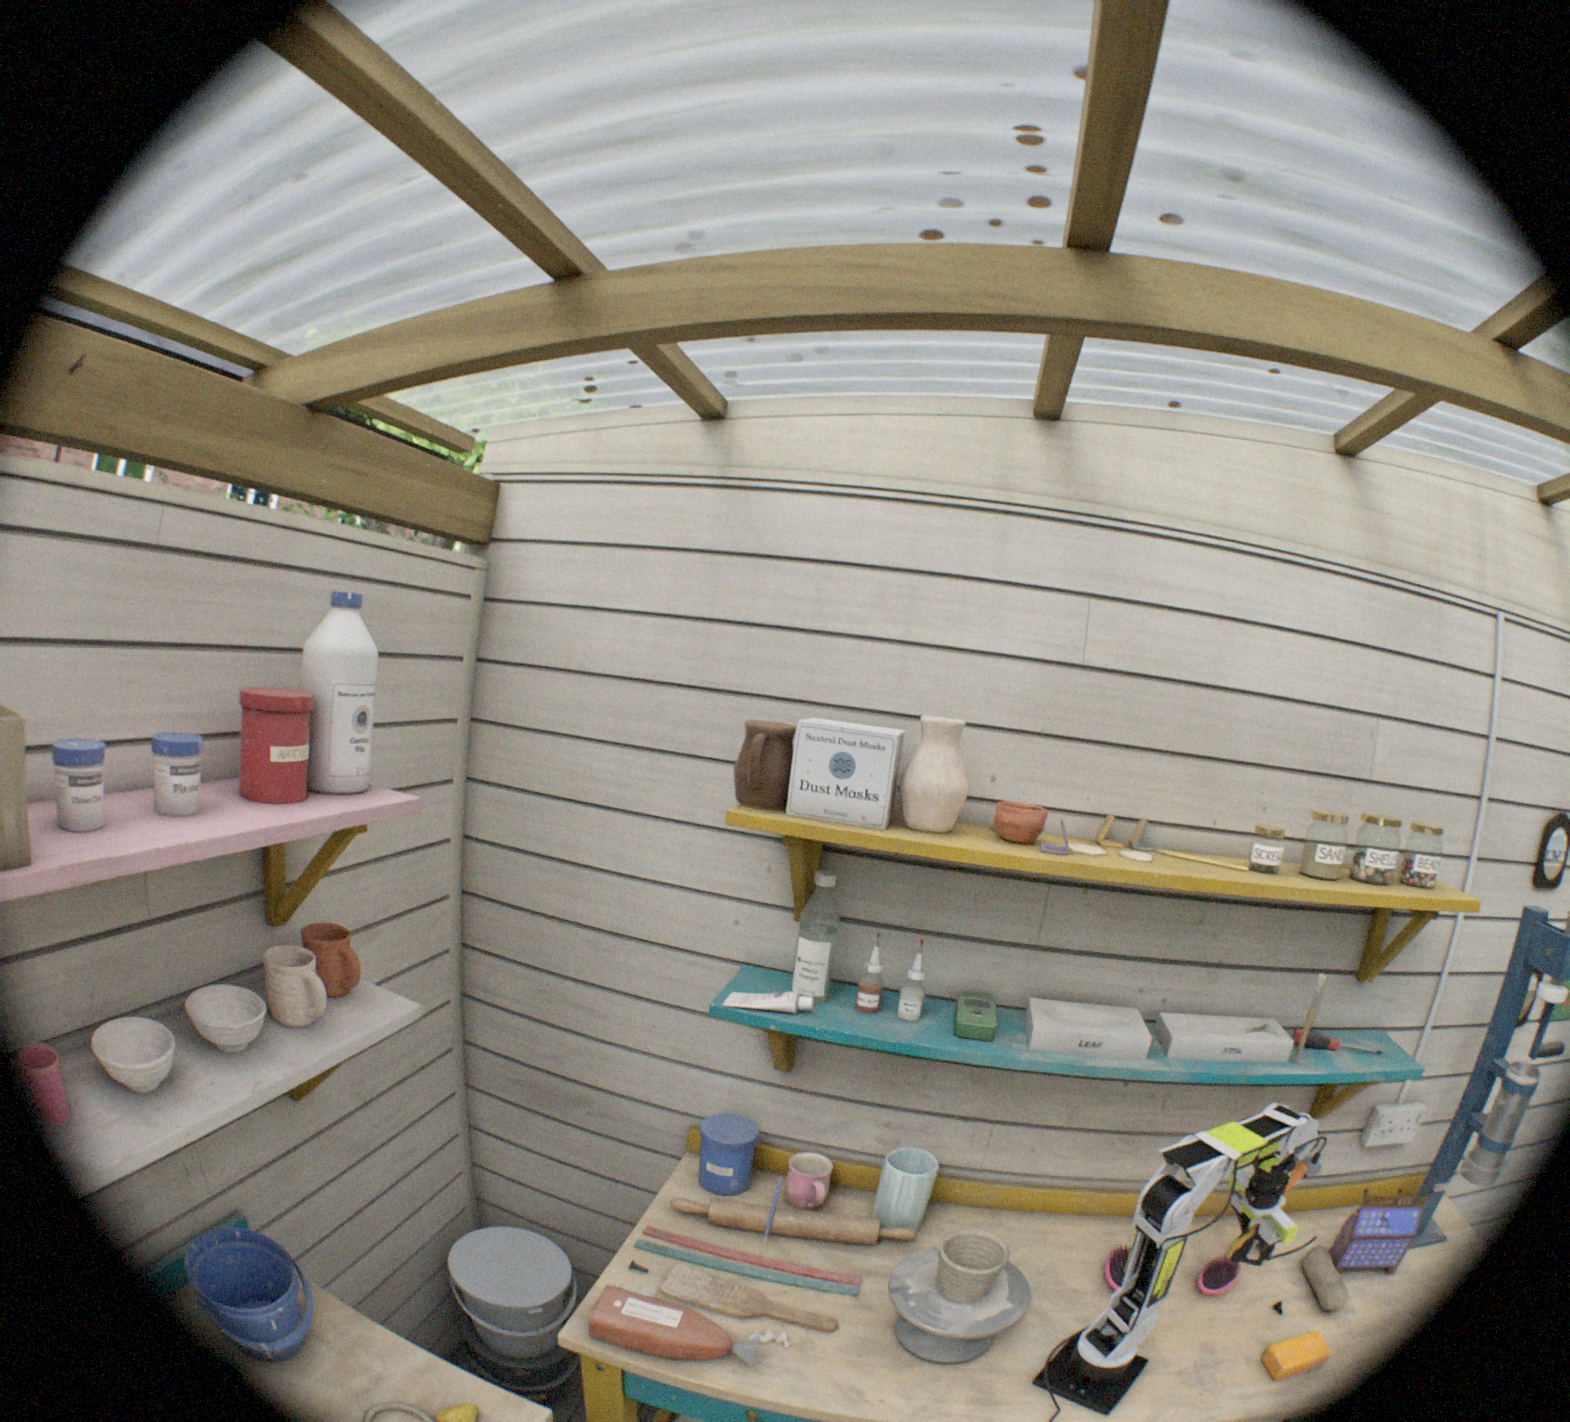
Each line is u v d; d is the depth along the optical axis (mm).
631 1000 1439
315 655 895
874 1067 1346
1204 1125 1215
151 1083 559
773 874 1372
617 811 1433
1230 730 1201
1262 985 1192
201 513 760
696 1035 1414
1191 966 1223
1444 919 1100
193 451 721
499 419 5747
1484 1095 905
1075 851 1126
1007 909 1290
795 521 1344
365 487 1081
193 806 679
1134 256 677
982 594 1284
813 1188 1249
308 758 903
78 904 600
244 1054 733
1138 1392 733
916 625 1308
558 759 1451
